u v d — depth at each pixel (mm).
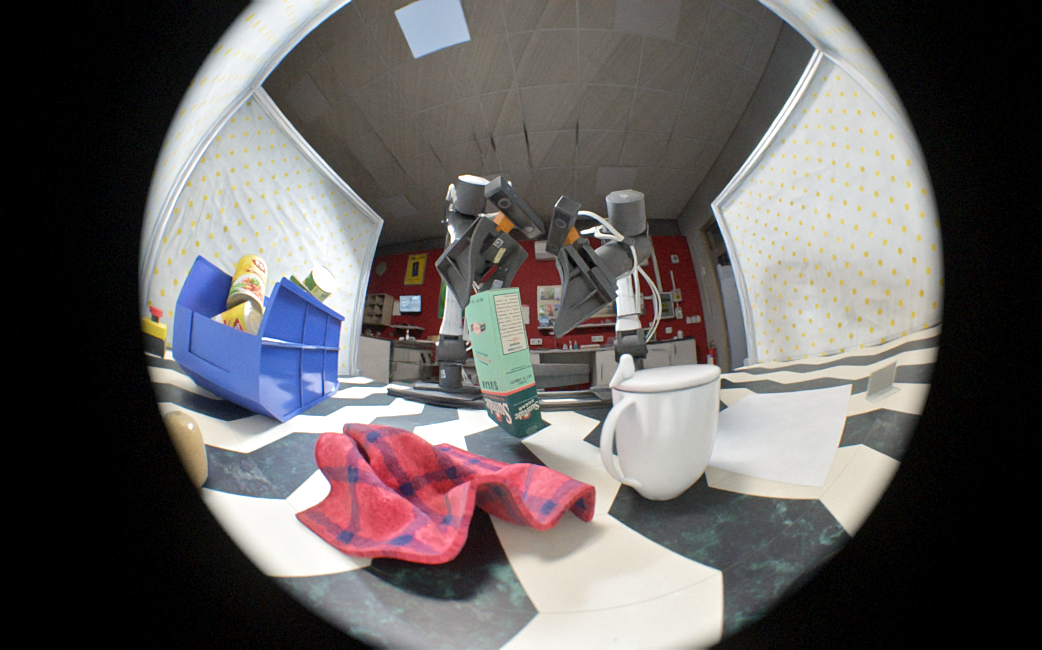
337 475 71
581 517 97
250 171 203
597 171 2855
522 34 1152
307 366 225
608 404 439
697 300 3217
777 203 440
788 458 71
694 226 3261
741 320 812
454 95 1692
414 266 3897
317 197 493
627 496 119
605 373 2467
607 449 110
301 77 746
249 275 156
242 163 166
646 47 1163
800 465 53
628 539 69
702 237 3091
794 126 269
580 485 101
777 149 374
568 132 2261
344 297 653
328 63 812
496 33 1121
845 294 208
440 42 1099
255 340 102
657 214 3803
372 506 60
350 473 73
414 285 3774
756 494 59
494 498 94
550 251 398
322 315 298
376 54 995
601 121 2084
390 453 108
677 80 1418
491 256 342
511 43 1232
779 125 313
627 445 124
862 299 149
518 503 82
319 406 230
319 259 532
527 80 1622
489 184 295
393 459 106
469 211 354
